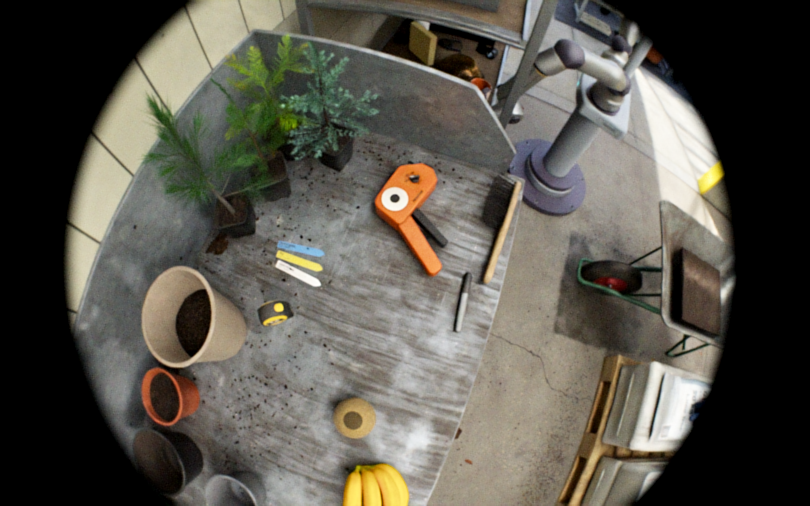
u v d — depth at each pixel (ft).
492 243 2.542
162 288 1.754
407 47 4.011
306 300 2.353
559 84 7.129
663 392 3.382
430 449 2.052
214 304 1.663
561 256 5.578
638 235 5.817
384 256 2.477
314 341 2.264
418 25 3.508
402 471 1.994
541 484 4.294
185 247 2.217
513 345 5.068
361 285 2.403
